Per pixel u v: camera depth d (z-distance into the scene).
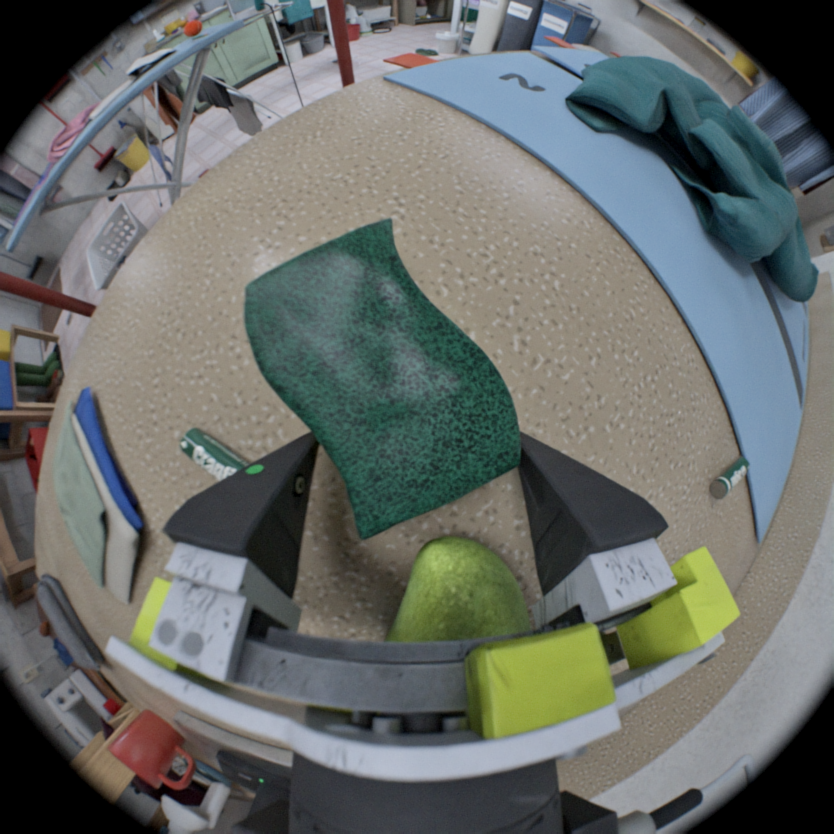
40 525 0.099
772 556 0.108
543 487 0.074
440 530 0.115
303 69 0.956
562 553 0.060
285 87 0.957
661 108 0.068
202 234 0.109
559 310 0.116
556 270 0.116
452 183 0.114
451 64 0.109
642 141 0.114
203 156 0.948
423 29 0.982
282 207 0.111
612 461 0.118
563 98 0.112
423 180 0.113
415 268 0.114
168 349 0.109
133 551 0.097
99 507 0.085
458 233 0.114
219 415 0.111
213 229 0.109
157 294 0.108
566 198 0.116
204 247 0.109
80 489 0.089
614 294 0.117
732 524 0.124
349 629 0.114
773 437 0.119
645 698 0.123
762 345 0.118
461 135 0.114
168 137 0.909
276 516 0.063
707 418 0.121
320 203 0.111
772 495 0.120
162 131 0.805
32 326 0.774
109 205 0.904
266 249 0.111
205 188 0.108
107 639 0.104
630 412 0.118
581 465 0.077
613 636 0.052
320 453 0.113
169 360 0.109
